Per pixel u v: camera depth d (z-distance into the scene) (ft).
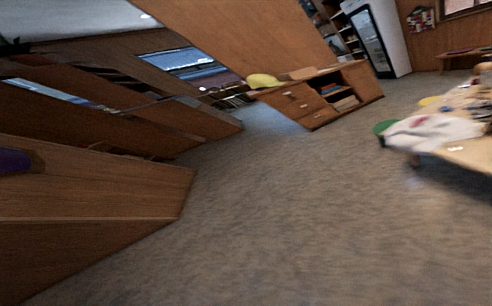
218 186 3.954
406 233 2.029
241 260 2.213
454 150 1.361
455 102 2.190
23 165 2.513
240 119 9.931
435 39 7.595
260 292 1.839
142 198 3.208
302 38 5.394
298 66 5.759
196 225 2.981
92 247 2.623
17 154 2.595
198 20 3.826
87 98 4.626
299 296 1.726
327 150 4.261
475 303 1.405
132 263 2.577
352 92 6.139
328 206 2.670
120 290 2.235
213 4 3.847
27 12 6.508
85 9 7.231
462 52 6.462
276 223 2.612
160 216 3.087
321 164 3.765
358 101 6.406
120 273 2.469
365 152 3.780
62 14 7.163
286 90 4.299
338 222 2.376
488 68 2.405
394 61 8.806
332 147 4.338
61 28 8.171
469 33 6.542
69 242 2.426
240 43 4.491
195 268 2.264
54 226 2.252
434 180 2.636
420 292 1.542
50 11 6.787
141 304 2.017
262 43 4.796
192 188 4.152
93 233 2.545
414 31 7.623
